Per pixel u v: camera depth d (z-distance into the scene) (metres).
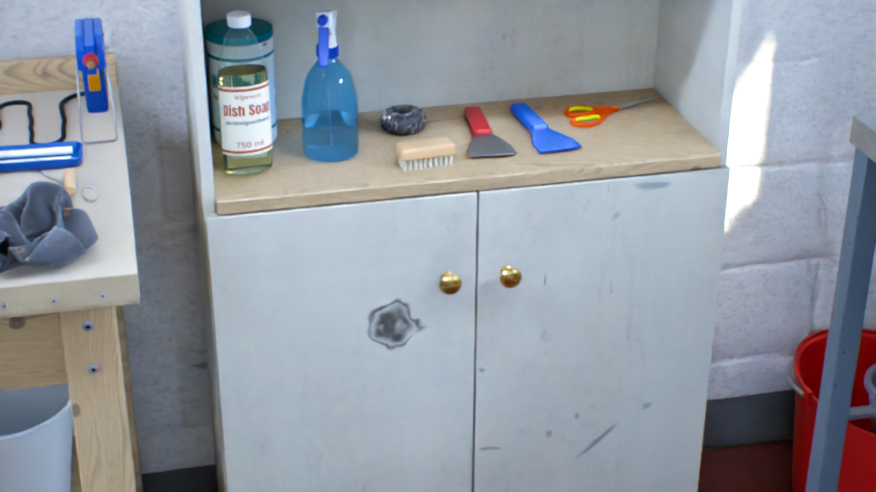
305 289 2.122
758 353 2.766
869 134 1.957
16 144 2.002
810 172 2.604
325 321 2.154
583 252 2.201
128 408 2.394
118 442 1.800
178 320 2.450
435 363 2.231
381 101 2.334
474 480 2.351
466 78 2.350
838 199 2.643
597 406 2.339
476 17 2.306
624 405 2.350
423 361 2.225
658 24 2.383
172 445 2.560
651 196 2.183
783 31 2.465
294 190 2.062
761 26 2.452
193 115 2.040
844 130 2.583
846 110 2.565
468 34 2.316
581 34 2.360
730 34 2.113
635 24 2.374
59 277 1.653
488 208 2.130
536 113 2.327
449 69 2.336
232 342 2.135
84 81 2.068
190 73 2.000
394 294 2.160
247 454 2.229
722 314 2.703
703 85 2.224
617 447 2.386
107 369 1.751
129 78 2.243
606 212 2.178
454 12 2.294
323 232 2.087
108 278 1.657
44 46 2.193
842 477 2.502
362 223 2.094
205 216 2.045
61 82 2.189
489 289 2.193
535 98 2.387
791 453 2.827
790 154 2.577
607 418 2.354
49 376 1.760
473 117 2.269
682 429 2.400
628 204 2.181
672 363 2.334
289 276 2.107
